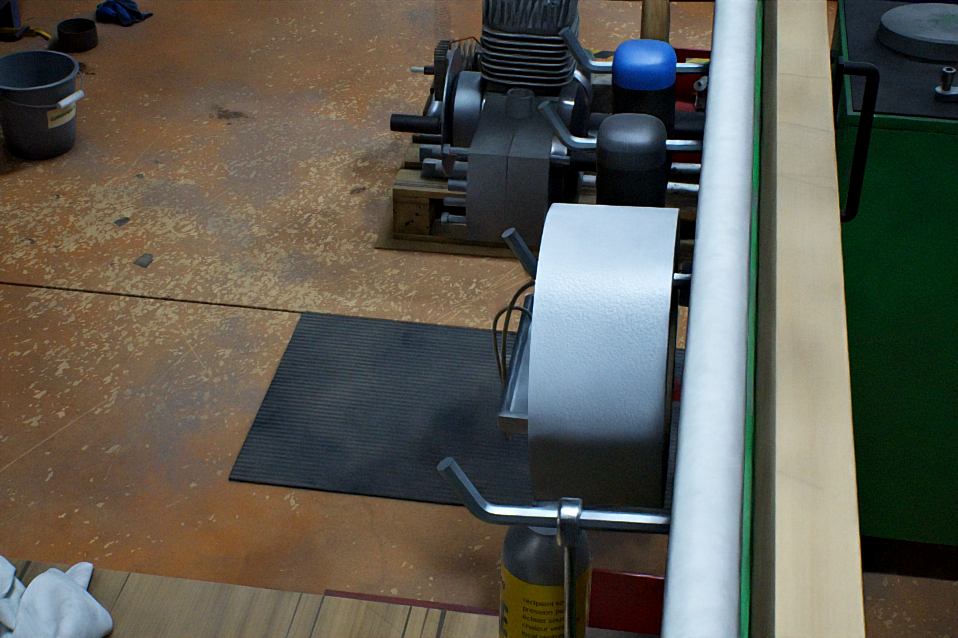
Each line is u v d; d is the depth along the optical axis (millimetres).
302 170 3874
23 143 3868
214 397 3111
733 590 338
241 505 2848
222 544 2762
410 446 2985
